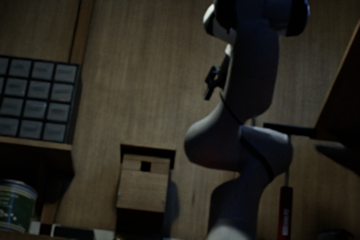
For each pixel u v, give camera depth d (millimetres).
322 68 3058
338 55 3088
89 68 3005
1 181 2270
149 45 3062
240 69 1833
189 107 2956
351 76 2475
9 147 2656
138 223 2691
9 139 2630
